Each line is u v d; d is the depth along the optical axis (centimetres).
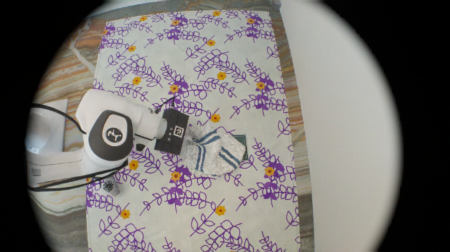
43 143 59.6
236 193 60.7
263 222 59.5
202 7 71.6
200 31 69.5
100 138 29.1
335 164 48.1
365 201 36.7
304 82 61.6
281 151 63.1
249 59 68.0
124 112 35.5
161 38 68.6
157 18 70.2
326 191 52.6
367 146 36.0
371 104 33.6
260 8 72.4
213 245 58.1
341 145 45.2
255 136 63.6
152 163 61.4
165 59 67.2
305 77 60.5
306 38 56.0
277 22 71.4
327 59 47.0
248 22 70.8
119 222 58.3
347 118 42.1
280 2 69.3
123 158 32.9
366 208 36.3
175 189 60.4
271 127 64.2
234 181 61.2
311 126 59.7
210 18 70.6
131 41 68.3
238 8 72.0
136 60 67.0
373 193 34.3
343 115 43.5
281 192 61.1
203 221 59.1
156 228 58.4
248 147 63.0
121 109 35.0
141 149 44.9
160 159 61.7
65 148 61.4
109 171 34.1
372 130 34.2
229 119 64.3
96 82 65.3
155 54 67.5
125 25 69.5
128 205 59.2
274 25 71.1
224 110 64.7
